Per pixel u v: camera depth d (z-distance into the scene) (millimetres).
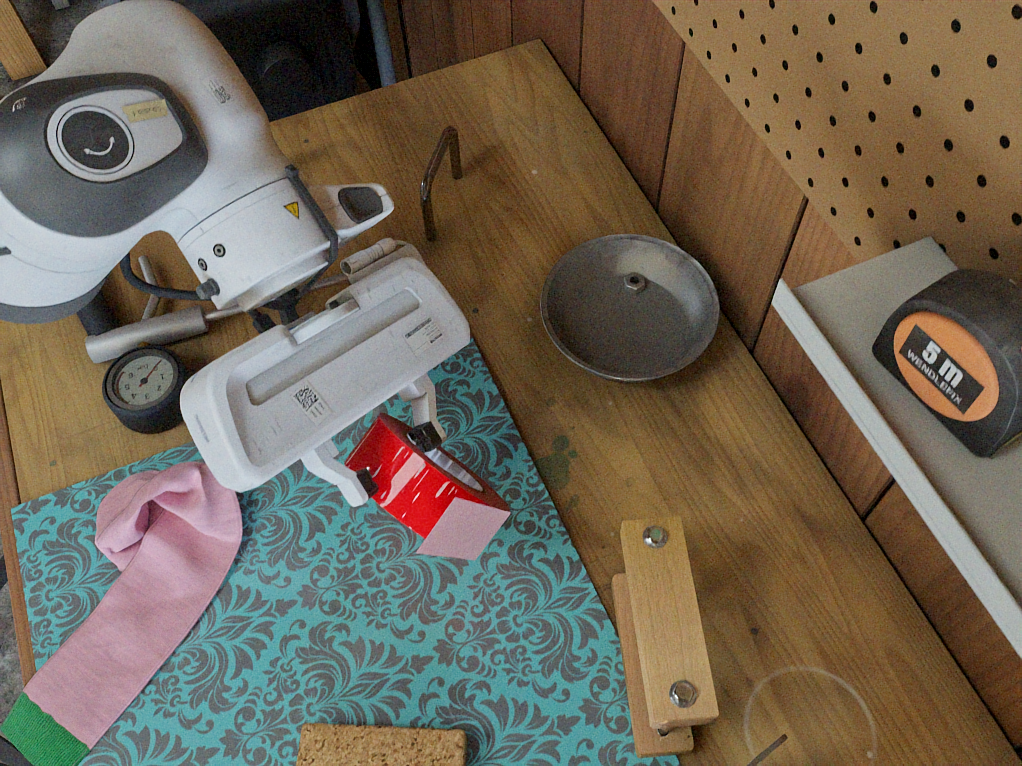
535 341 814
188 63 538
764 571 703
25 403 798
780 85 572
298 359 567
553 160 922
